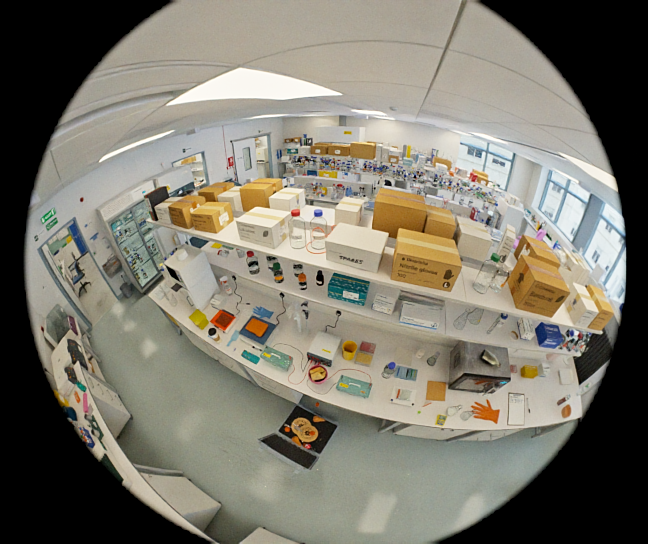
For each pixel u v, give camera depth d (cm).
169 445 125.1
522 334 92.9
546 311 70.7
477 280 101.4
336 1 13.9
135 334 241.0
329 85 92.3
